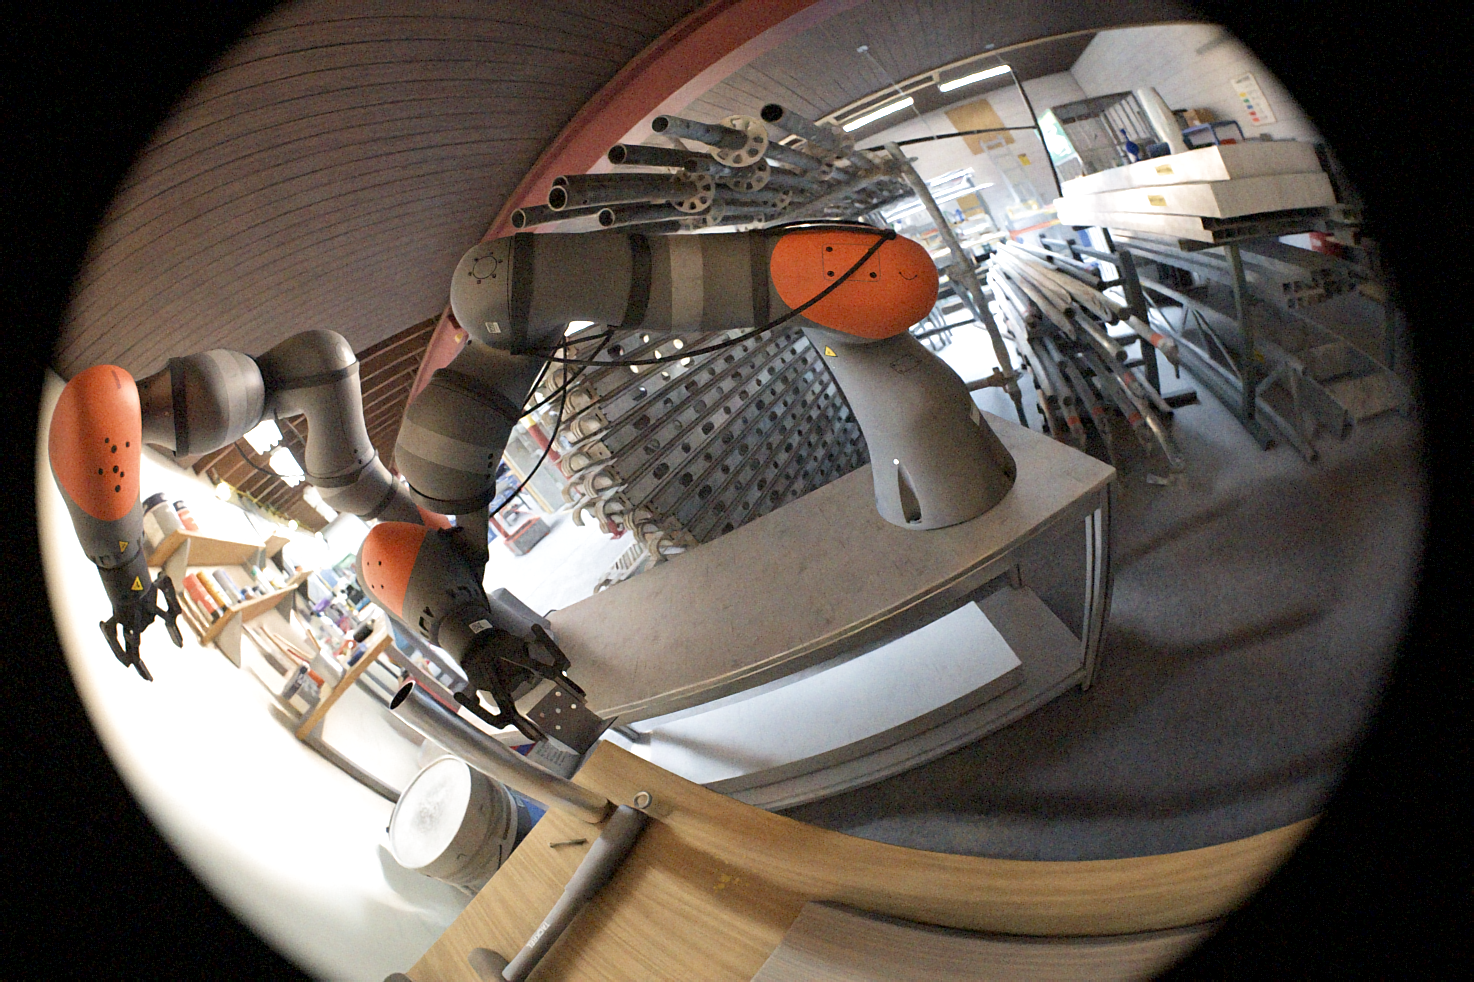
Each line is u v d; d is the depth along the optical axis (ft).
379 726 4.429
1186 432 3.397
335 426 1.433
